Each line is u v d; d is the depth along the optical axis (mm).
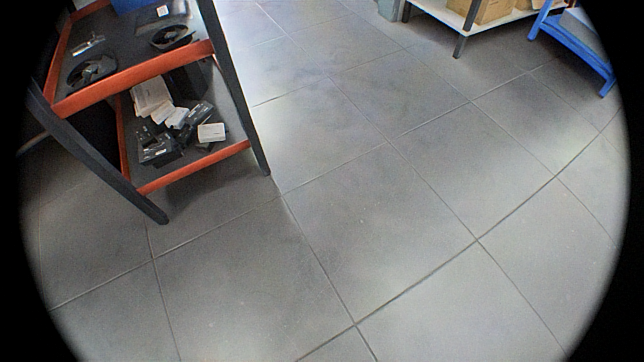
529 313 667
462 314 681
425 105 1109
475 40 1383
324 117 1088
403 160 960
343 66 1267
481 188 888
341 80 1211
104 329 670
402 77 1212
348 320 688
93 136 793
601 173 901
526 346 621
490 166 935
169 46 527
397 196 882
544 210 833
